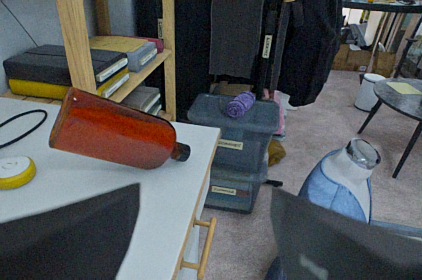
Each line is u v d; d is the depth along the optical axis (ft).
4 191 1.429
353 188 2.502
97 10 4.029
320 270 0.205
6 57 2.769
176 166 1.666
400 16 10.290
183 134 1.958
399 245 0.164
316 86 4.606
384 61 9.716
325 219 0.211
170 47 4.114
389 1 8.686
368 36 11.748
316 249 0.213
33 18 3.021
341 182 2.475
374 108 6.497
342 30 9.781
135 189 0.299
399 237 0.177
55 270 0.171
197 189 1.516
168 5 3.816
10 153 1.688
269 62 4.680
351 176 2.470
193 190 1.508
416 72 9.850
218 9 3.799
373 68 10.053
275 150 5.760
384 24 11.846
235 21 3.844
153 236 1.258
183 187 1.523
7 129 1.901
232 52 4.070
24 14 2.901
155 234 1.267
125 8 4.998
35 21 3.054
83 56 2.077
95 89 2.303
